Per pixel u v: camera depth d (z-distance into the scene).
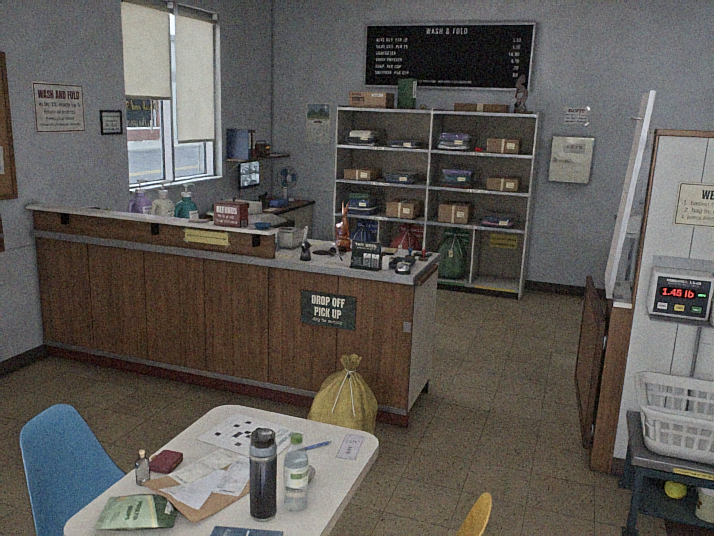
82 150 4.623
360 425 3.265
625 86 6.011
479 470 3.281
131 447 3.377
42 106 4.239
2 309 4.125
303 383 3.821
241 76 6.582
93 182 4.763
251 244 3.740
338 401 3.263
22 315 4.282
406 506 2.960
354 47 6.809
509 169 6.522
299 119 7.196
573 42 6.082
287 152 7.331
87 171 4.693
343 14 6.774
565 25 6.074
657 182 2.930
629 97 6.019
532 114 5.916
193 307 3.977
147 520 1.577
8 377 4.162
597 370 3.248
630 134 6.083
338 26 6.819
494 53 6.311
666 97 5.915
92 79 4.637
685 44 5.774
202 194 6.151
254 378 3.934
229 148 6.455
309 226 7.355
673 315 2.887
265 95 7.109
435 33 6.462
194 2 5.685
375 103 6.470
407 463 3.321
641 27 5.864
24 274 4.259
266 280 3.757
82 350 4.360
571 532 2.818
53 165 4.387
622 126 6.091
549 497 3.071
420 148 6.474
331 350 3.708
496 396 4.148
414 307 3.519
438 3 6.424
